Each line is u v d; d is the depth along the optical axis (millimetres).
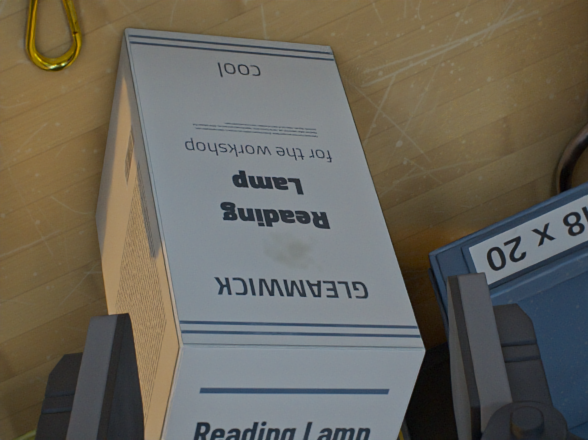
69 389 244
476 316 240
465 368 228
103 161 679
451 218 752
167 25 645
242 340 535
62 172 677
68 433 226
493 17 685
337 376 553
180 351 527
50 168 674
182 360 529
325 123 632
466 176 738
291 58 656
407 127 711
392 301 569
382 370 557
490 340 234
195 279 549
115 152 650
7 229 688
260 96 632
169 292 545
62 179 679
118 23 638
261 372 542
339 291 565
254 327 540
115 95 654
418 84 697
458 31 685
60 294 718
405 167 725
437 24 680
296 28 662
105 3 631
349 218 595
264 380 545
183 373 533
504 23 689
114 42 643
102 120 665
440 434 767
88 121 664
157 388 557
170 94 617
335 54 675
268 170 601
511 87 712
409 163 724
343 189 606
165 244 557
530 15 690
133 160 612
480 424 222
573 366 710
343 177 611
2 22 624
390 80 692
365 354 550
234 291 550
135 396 256
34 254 700
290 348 539
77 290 719
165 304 548
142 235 591
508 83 710
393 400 569
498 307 249
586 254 615
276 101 633
